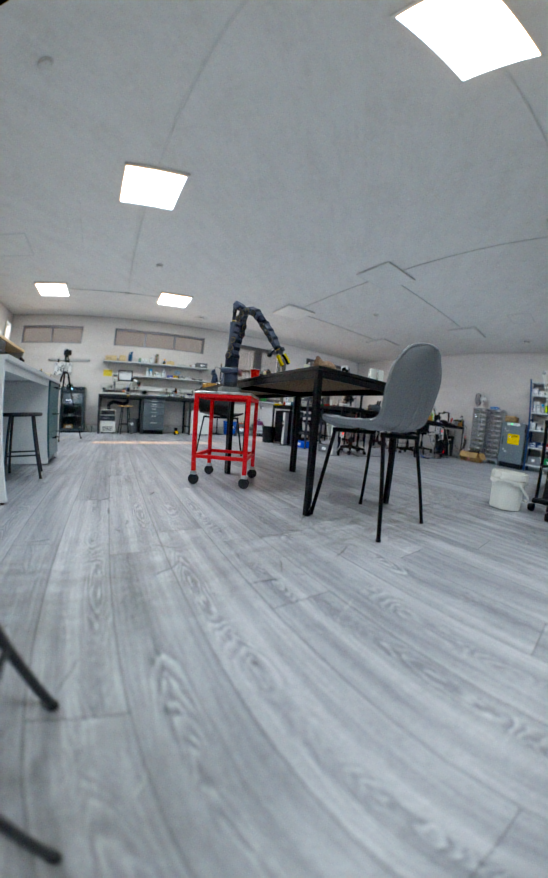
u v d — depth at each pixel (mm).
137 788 200
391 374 1073
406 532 1297
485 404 5869
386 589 804
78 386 5415
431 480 2796
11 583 554
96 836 104
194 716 353
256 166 1638
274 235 2756
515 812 112
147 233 2578
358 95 820
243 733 333
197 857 118
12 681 288
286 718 370
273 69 667
